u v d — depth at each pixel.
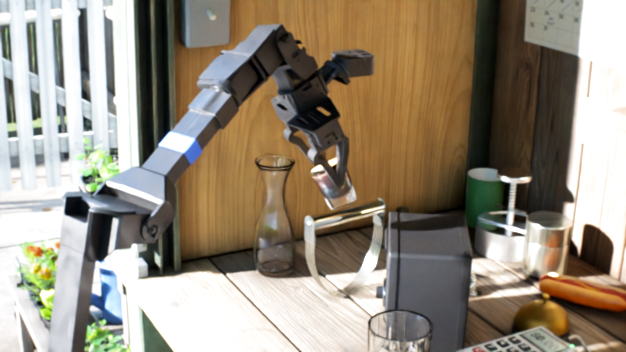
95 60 3.963
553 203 1.653
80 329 1.017
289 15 1.521
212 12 1.406
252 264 1.569
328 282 1.511
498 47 1.728
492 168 1.799
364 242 1.658
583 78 1.538
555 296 1.451
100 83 4.002
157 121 1.440
